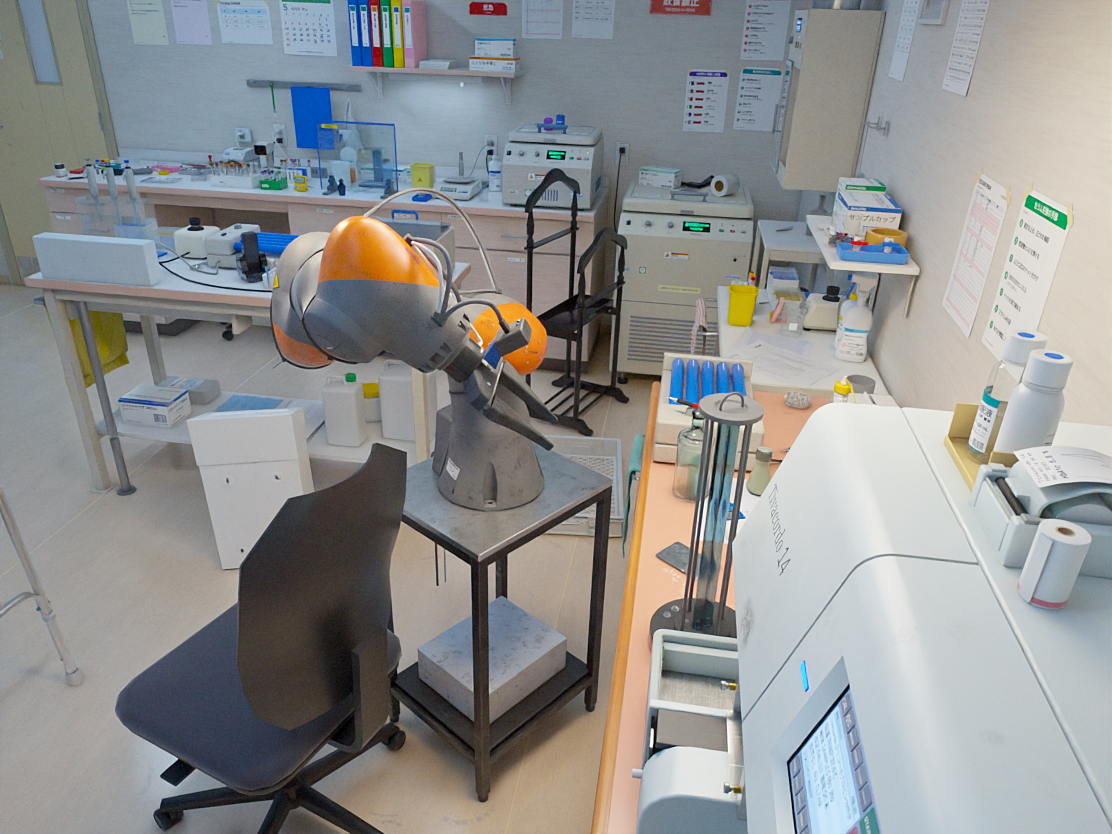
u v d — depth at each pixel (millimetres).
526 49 4179
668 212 3800
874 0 2929
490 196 4117
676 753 788
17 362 4194
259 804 1922
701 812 749
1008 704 507
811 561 748
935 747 481
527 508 1764
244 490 2584
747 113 4143
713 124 4193
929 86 2132
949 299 1806
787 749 660
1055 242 1325
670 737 806
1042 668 537
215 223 4857
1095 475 621
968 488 743
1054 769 464
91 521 2940
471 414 1708
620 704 1164
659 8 3993
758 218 4367
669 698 1077
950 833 434
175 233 2941
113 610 2516
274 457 2542
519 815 1916
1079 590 612
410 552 2829
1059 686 522
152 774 1987
